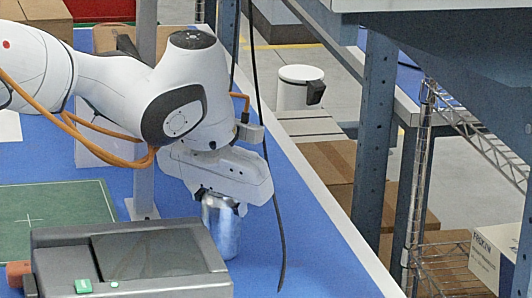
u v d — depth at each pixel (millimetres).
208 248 1697
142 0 1984
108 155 1575
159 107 1744
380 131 2693
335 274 1991
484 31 1412
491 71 1435
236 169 1886
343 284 1963
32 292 1629
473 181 4491
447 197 4354
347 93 5245
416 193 2498
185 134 1785
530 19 1422
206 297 1614
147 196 2124
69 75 1599
